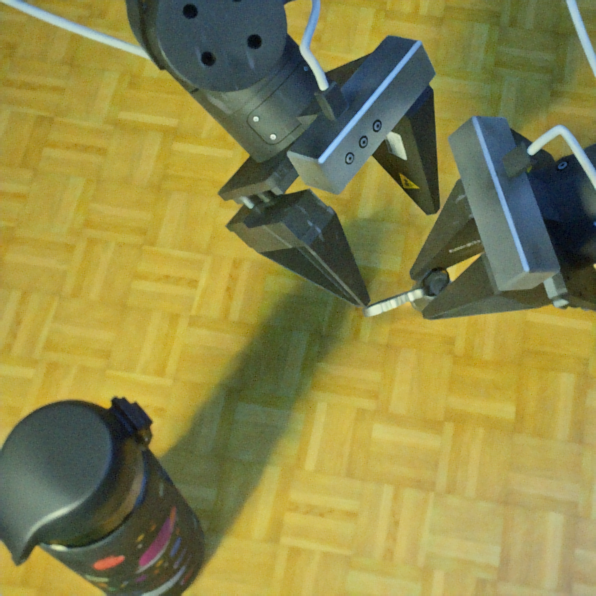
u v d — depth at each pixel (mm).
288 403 789
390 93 580
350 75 635
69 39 927
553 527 753
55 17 590
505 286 582
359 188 867
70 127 889
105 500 527
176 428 781
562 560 744
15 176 869
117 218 854
